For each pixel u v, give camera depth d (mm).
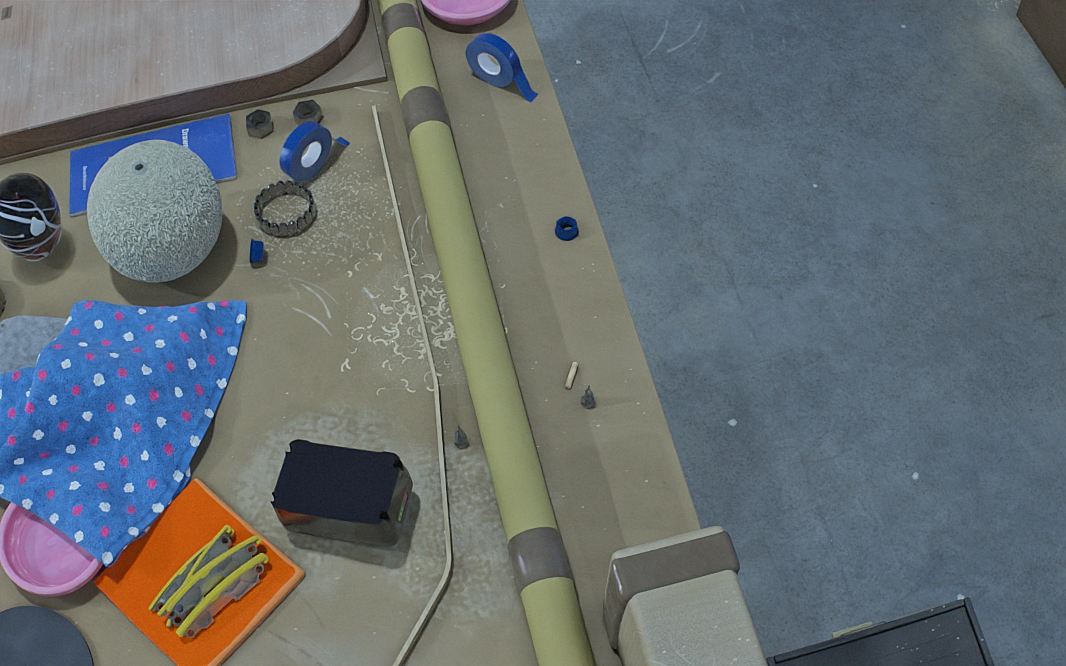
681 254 2397
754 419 2186
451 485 1122
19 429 1062
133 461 1106
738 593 915
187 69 1371
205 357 1181
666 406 2202
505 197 1317
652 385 1183
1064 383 2224
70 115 1333
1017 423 2174
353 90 1412
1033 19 2766
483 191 1322
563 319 1227
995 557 2019
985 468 2122
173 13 1430
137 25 1420
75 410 1096
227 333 1212
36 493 1070
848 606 1977
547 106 1395
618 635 991
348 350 1206
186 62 1378
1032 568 2004
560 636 986
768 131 2589
